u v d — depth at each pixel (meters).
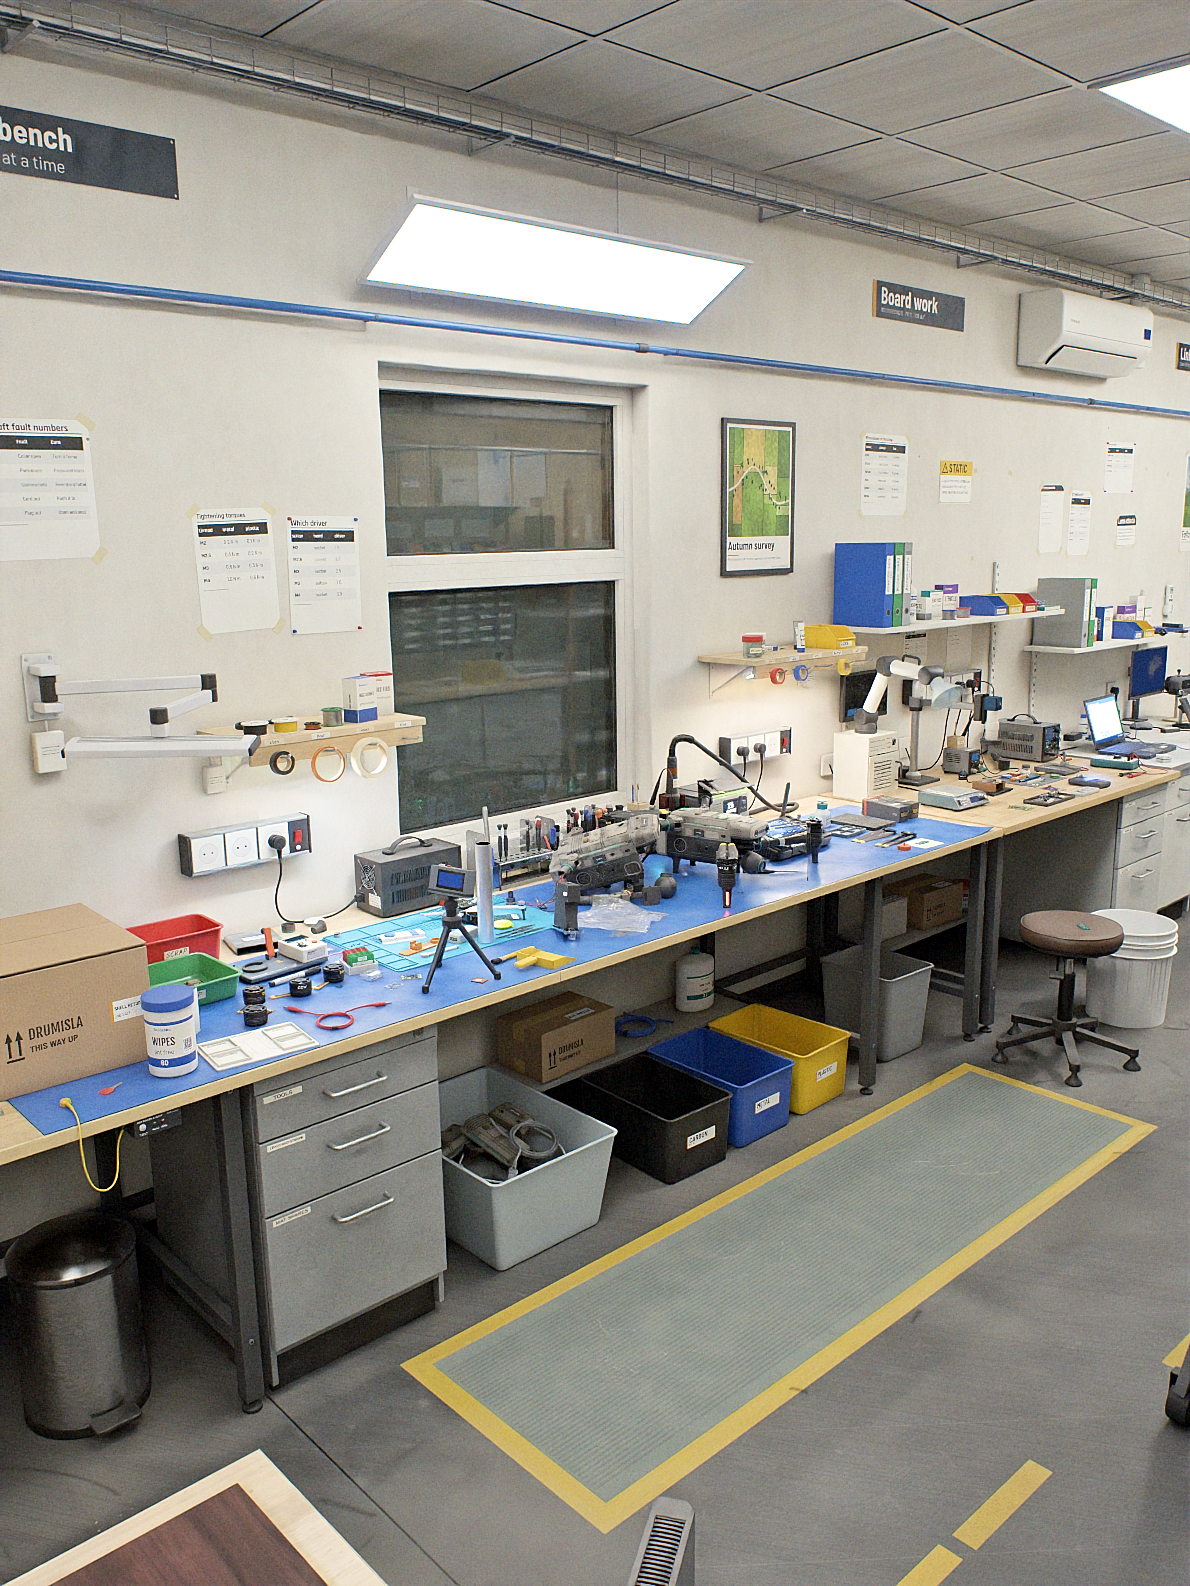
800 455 4.454
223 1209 2.490
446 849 3.442
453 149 3.321
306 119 3.033
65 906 2.661
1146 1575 2.133
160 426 2.904
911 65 3.161
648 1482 2.366
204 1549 1.137
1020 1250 3.108
